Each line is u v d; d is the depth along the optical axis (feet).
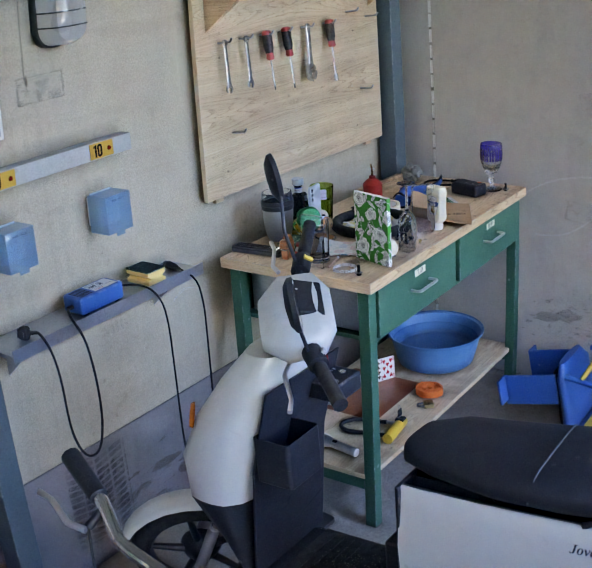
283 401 7.240
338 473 10.026
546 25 11.442
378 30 12.356
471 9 11.972
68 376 8.864
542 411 12.119
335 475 10.060
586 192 11.836
